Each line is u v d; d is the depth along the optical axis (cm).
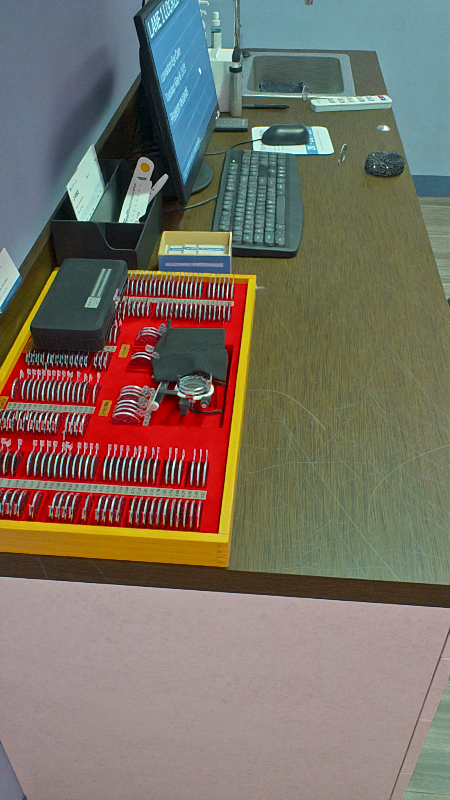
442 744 135.3
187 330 101.6
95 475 80.1
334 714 93.3
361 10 278.8
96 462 82.1
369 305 112.8
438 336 106.2
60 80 119.1
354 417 92.2
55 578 77.3
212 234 118.9
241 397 89.0
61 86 119.8
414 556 75.1
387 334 106.6
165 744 103.0
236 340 100.2
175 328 101.9
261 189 141.6
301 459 86.3
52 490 78.3
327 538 77.0
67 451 81.6
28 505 73.7
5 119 96.8
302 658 85.4
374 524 78.5
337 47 287.9
